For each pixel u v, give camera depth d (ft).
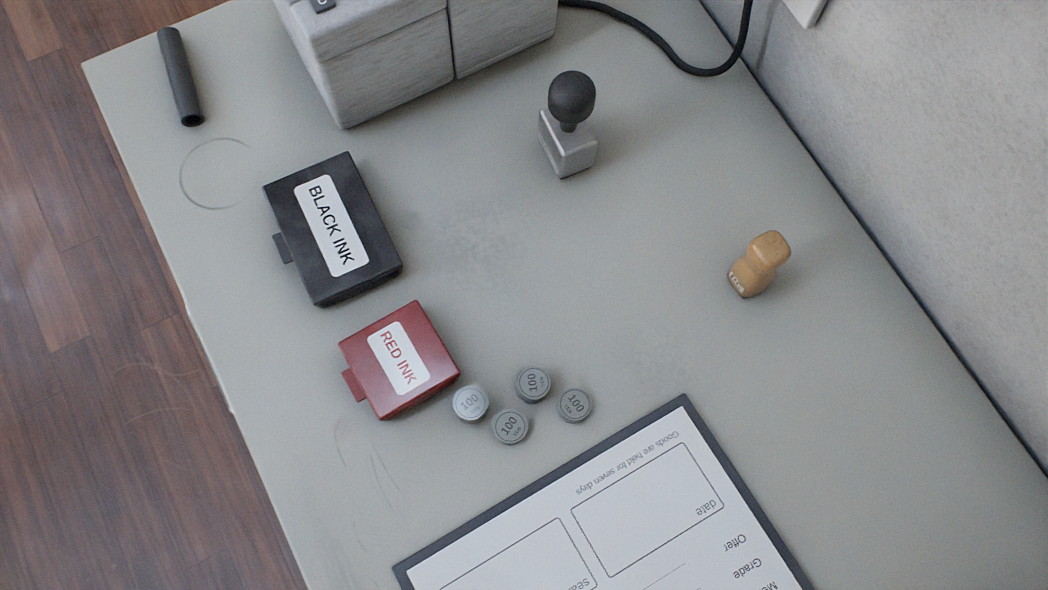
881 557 1.837
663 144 2.158
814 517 1.863
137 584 4.165
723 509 1.855
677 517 1.850
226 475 4.331
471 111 2.190
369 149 2.155
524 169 2.136
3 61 5.115
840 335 1.995
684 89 2.209
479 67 2.199
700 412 1.937
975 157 1.667
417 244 2.071
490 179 2.128
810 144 2.156
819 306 2.018
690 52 2.244
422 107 2.194
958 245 1.828
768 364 1.973
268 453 1.910
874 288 2.032
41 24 5.199
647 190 2.117
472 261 2.057
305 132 2.171
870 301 2.022
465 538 1.836
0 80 5.073
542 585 1.805
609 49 2.248
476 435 1.921
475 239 2.075
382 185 2.123
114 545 4.224
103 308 4.618
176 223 2.090
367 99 2.081
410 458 1.905
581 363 1.974
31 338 4.565
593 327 2.002
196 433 4.400
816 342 1.990
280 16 2.200
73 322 4.593
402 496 1.878
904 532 1.853
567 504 1.859
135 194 4.835
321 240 2.008
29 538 4.237
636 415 1.935
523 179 2.127
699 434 1.907
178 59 2.178
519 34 2.161
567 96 1.864
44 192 4.840
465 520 1.862
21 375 4.501
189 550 4.215
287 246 2.007
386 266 1.987
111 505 4.286
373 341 1.928
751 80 2.216
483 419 1.933
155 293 4.645
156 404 4.449
